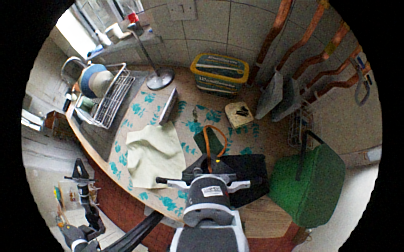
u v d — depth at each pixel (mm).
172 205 304
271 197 240
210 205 88
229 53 304
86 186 217
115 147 371
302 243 524
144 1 127
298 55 177
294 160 210
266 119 354
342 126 236
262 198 287
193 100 393
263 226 253
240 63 286
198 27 233
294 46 138
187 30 252
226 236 55
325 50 73
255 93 384
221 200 97
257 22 156
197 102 389
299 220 96
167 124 361
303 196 120
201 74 286
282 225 238
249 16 148
